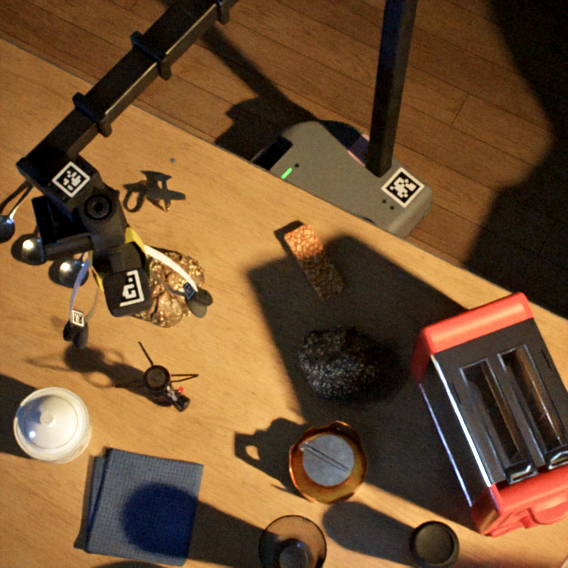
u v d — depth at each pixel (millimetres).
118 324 2078
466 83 2971
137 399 2044
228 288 2091
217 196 2135
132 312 1663
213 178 2144
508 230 2873
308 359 2029
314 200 2130
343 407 2035
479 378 1967
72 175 1540
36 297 2092
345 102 2963
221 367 2056
